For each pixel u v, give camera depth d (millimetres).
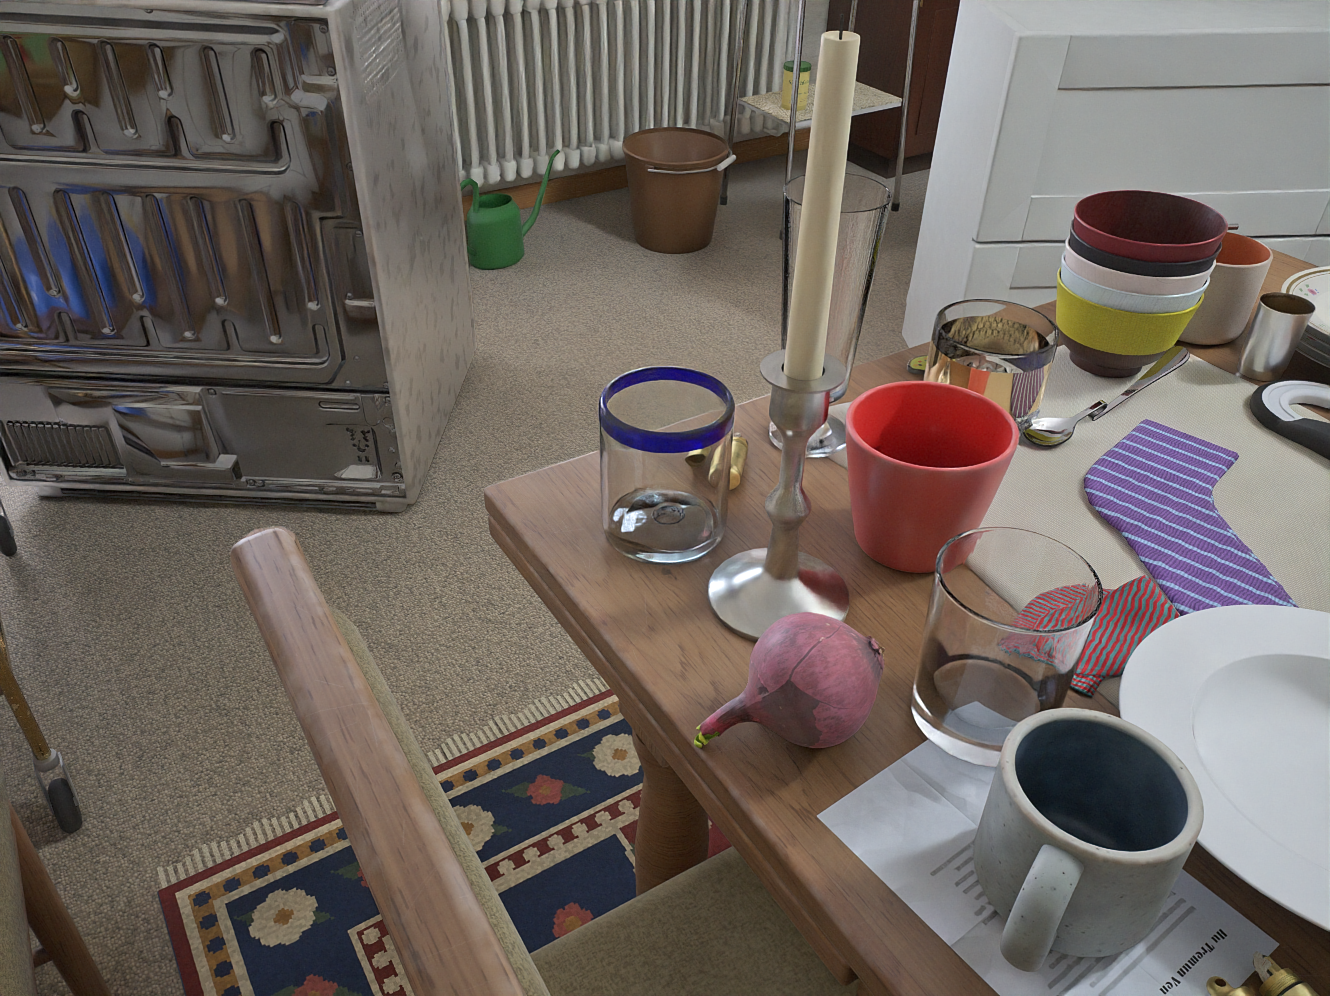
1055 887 447
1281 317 893
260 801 1486
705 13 3071
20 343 1824
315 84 1544
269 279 1715
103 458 1954
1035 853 471
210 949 1308
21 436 1936
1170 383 923
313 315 1749
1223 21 1955
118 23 1504
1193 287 859
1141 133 2001
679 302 2725
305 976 1282
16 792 1494
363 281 1731
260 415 1881
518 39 2774
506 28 2827
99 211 1662
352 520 1986
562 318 2643
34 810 1471
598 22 2911
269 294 1740
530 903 1361
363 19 1571
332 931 1327
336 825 1448
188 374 1830
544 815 1466
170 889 1371
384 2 1669
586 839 1437
